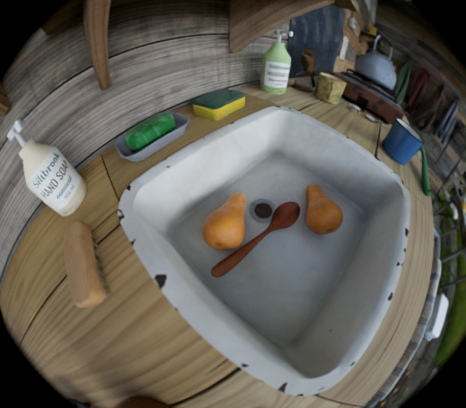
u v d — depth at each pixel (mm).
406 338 62
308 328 174
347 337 96
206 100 251
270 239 270
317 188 290
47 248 118
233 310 196
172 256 165
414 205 170
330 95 307
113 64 139
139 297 111
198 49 224
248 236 273
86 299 75
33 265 94
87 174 196
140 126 193
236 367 82
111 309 99
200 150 216
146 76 201
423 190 191
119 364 65
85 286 81
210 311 110
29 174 75
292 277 233
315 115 296
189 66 244
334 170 303
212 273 229
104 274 118
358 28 484
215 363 83
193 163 221
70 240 101
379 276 128
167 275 124
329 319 153
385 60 224
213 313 109
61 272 106
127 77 176
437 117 733
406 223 150
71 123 147
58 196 122
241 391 65
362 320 99
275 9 131
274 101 324
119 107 205
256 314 201
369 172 239
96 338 75
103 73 115
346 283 191
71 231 106
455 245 770
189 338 95
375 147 250
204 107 250
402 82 874
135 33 120
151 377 65
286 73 306
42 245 117
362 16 364
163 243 178
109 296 106
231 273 237
